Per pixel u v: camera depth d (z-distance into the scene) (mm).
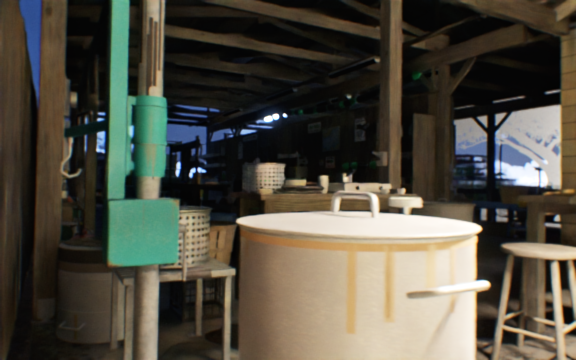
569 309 3043
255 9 4912
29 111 3425
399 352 640
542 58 8210
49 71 2646
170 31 5748
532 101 9425
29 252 4127
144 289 1350
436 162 6141
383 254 640
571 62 5300
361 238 640
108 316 2314
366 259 640
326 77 8436
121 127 1331
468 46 5740
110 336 2316
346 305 642
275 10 5032
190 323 2634
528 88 9336
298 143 9585
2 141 1584
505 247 2126
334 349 645
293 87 8543
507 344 2359
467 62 5771
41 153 2619
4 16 1534
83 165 8385
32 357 2099
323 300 652
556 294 1958
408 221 764
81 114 1849
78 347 2233
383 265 640
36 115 4943
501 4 4723
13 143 2057
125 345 1832
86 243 2407
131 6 5519
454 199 6619
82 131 1807
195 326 2436
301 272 668
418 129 5993
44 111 2630
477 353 2227
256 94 10580
